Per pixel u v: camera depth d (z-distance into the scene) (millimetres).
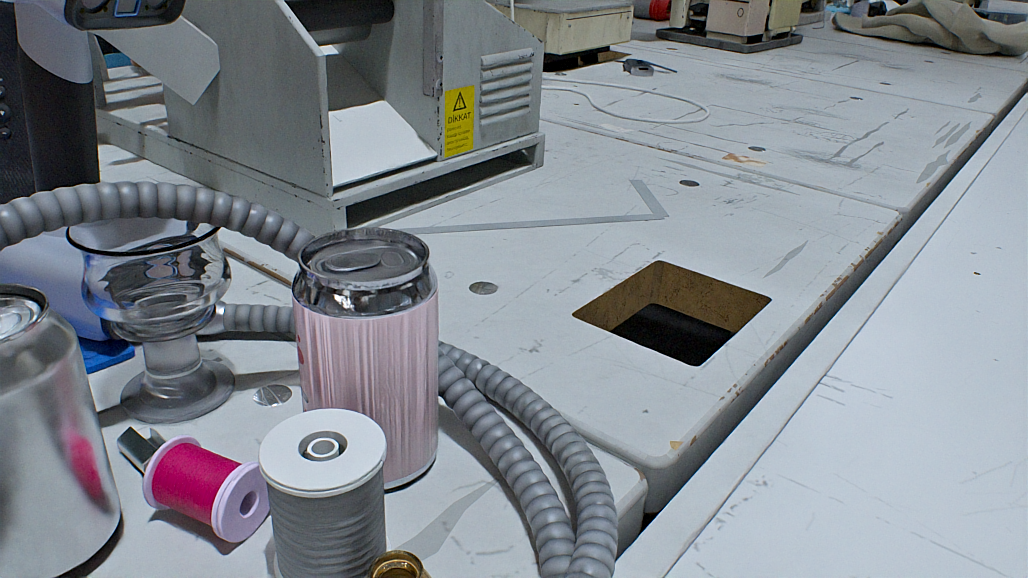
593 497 330
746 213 726
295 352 471
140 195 345
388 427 344
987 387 492
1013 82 1459
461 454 392
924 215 764
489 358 475
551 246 634
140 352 462
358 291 316
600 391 449
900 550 360
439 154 695
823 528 371
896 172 872
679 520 364
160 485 328
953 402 475
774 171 850
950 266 666
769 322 534
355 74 722
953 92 1327
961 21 1714
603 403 438
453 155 709
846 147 954
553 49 1264
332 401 337
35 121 439
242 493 322
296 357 466
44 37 420
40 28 418
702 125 1017
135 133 781
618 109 1073
